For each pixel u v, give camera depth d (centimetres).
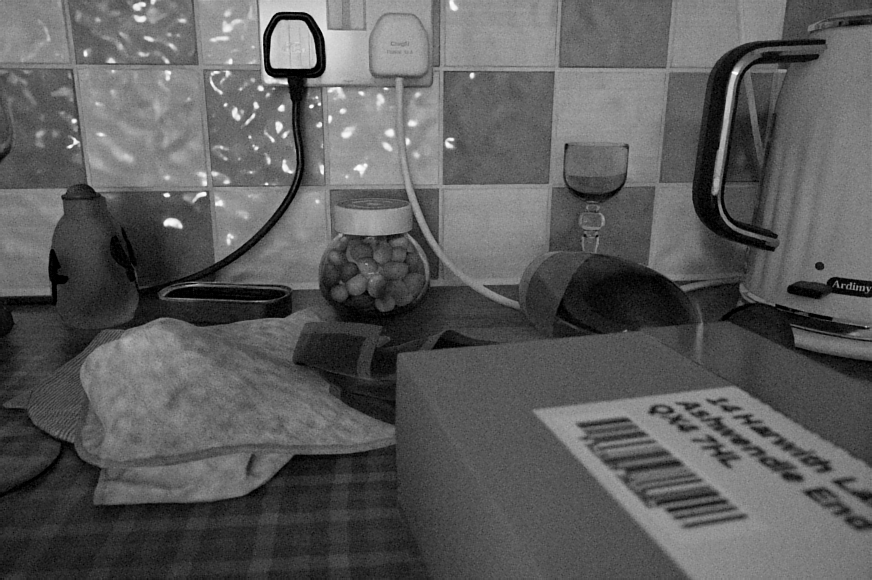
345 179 63.1
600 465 20.5
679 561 16.3
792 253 48.7
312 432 34.8
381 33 56.8
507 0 60.3
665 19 62.0
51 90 58.7
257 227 63.5
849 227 45.8
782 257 49.7
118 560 27.1
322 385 39.9
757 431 22.6
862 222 45.4
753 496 19.0
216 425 33.2
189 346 35.1
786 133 49.1
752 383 26.2
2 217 61.1
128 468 32.3
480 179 64.2
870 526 17.7
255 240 60.8
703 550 16.7
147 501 30.4
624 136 64.5
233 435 32.8
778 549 16.8
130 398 33.4
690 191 66.5
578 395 25.3
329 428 35.7
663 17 61.9
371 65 57.7
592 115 63.7
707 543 17.0
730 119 47.1
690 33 62.5
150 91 59.5
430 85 60.9
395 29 56.8
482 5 60.2
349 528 29.1
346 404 38.5
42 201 61.0
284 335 46.6
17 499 31.1
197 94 59.9
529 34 61.2
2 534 28.6
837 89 45.3
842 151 45.4
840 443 21.8
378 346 49.1
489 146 63.5
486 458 20.9
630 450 21.4
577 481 19.7
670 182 66.3
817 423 23.1
